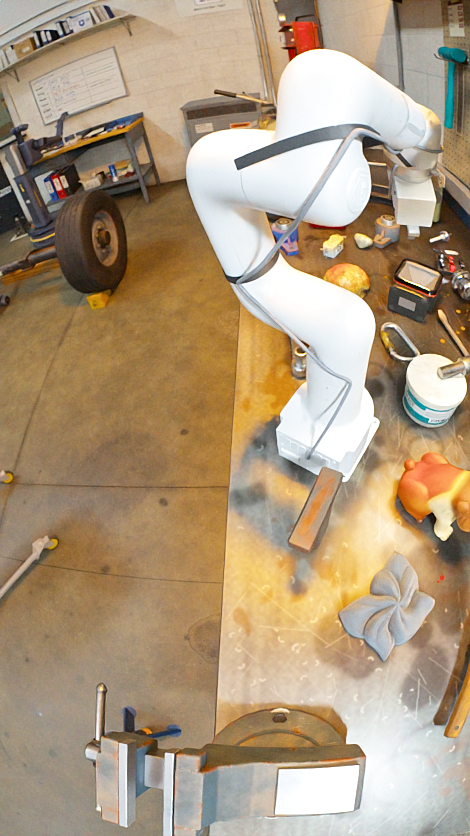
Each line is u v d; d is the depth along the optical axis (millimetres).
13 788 882
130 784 255
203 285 2348
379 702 399
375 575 489
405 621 425
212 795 251
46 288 2740
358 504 563
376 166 1268
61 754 1023
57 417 1955
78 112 2651
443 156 945
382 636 428
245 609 507
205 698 1155
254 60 2269
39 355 2273
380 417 636
